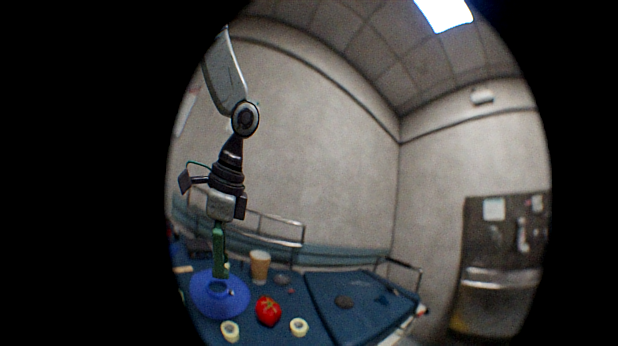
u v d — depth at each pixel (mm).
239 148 110
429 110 1412
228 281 230
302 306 357
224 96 63
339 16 620
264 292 324
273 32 499
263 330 175
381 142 1499
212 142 364
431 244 1113
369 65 1194
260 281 354
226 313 121
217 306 109
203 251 197
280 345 163
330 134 1013
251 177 598
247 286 292
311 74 869
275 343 161
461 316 380
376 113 1398
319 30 764
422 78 1145
